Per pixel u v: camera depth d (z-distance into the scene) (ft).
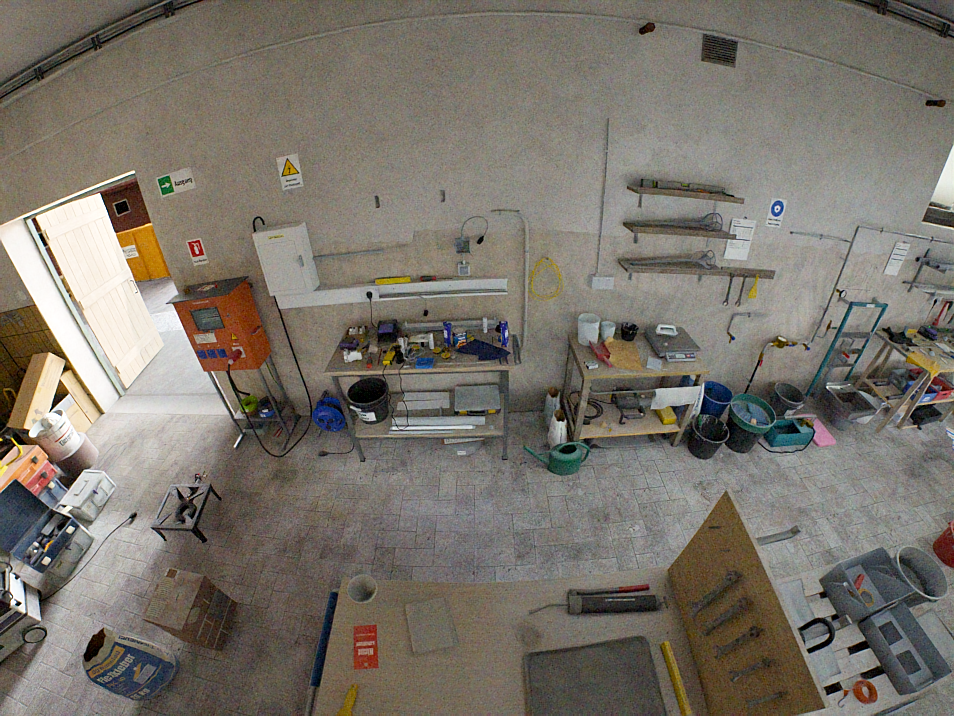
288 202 6.922
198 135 5.906
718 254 7.347
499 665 3.136
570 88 5.615
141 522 7.292
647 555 6.525
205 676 4.716
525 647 3.270
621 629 3.298
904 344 7.073
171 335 15.701
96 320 10.510
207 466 8.909
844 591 4.288
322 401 9.134
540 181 6.710
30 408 7.954
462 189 6.848
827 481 7.078
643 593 3.588
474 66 5.451
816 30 4.253
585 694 2.800
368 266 7.816
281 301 8.073
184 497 8.023
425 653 3.268
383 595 3.811
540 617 3.524
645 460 8.490
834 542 5.807
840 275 7.065
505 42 5.174
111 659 3.596
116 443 9.600
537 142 6.260
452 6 4.797
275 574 6.541
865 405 7.864
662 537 6.794
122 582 5.945
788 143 5.676
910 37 3.869
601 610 3.393
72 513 6.966
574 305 8.297
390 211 7.112
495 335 7.958
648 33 4.860
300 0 4.590
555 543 7.001
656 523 7.080
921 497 6.020
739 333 8.560
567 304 8.288
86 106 5.143
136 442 9.650
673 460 8.386
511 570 6.608
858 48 4.253
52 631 4.751
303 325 8.694
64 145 5.546
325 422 9.408
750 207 6.626
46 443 7.397
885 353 8.707
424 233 7.387
